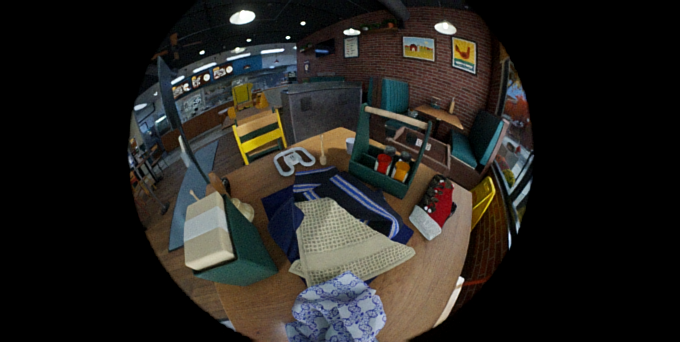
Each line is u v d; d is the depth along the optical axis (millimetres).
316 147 540
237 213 167
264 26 1849
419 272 123
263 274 120
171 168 1384
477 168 806
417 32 1193
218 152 1979
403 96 1909
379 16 1477
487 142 598
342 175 360
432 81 1558
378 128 1828
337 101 1533
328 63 3378
